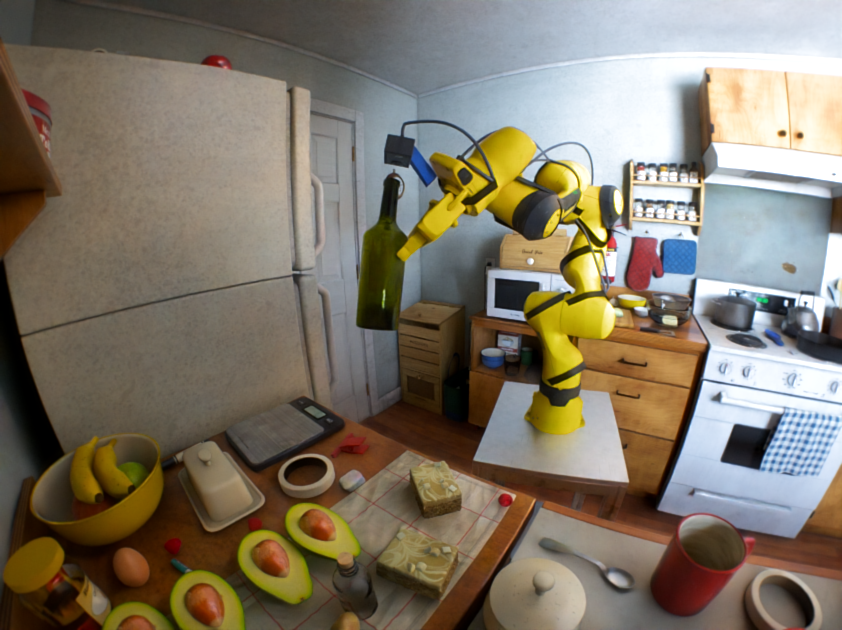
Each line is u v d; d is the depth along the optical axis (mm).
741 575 241
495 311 1833
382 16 1163
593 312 740
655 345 1191
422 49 1501
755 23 730
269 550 294
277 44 1240
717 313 1256
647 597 259
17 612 118
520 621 210
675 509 1176
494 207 593
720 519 251
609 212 775
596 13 1032
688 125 1285
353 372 2130
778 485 865
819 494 744
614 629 233
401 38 1375
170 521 356
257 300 671
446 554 324
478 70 1764
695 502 1114
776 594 198
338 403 2055
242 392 664
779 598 192
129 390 456
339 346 2004
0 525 170
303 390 808
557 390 837
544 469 725
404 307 2475
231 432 572
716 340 1052
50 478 272
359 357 2158
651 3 862
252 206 622
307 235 754
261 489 456
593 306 746
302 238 743
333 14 1102
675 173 1352
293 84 1400
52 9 449
